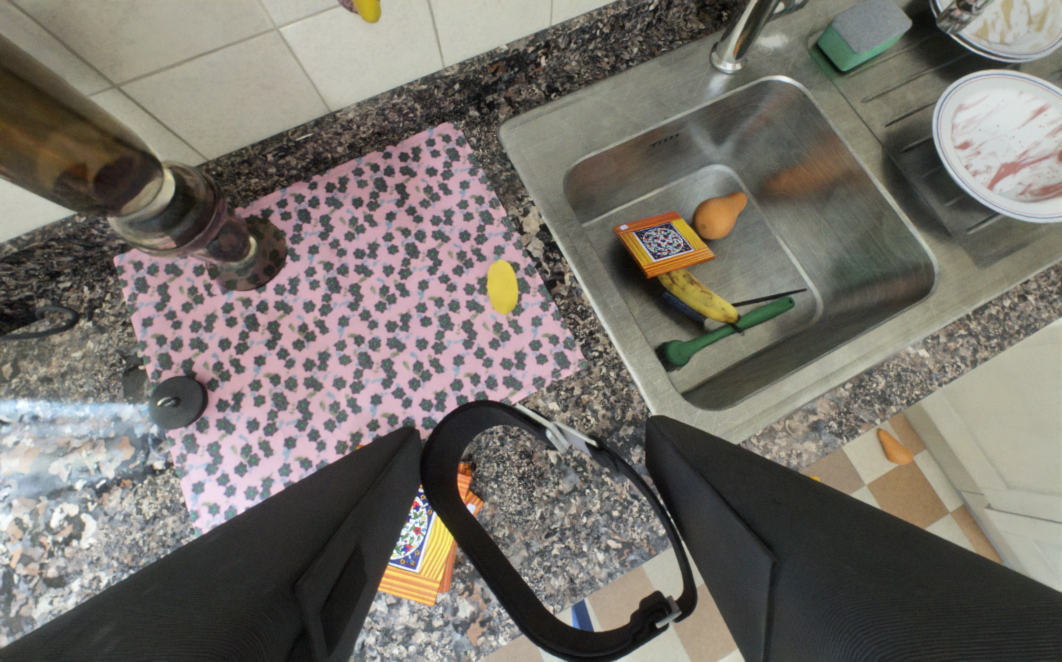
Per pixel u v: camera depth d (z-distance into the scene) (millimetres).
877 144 519
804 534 55
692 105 527
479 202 491
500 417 117
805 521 58
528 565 403
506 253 477
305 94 428
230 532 62
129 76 342
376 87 459
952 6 321
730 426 435
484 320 458
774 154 618
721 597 67
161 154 414
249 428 427
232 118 415
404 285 465
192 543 59
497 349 451
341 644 60
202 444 422
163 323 451
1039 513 1028
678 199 688
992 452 1071
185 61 353
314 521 64
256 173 466
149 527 405
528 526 411
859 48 516
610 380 446
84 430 424
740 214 684
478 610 394
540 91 530
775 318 644
